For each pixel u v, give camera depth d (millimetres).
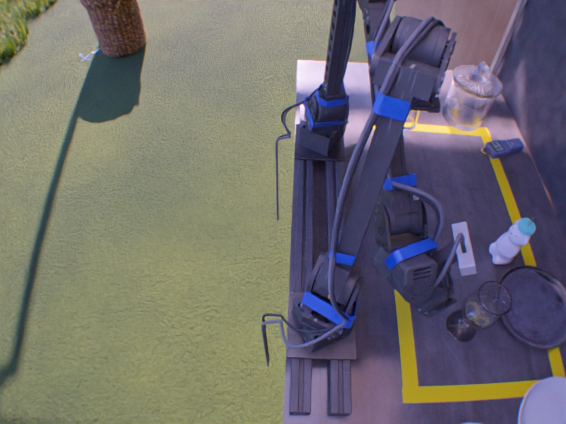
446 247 606
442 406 707
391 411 706
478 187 1022
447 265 558
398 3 3015
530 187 1024
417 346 779
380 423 694
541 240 923
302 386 707
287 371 754
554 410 677
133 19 2559
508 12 1455
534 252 903
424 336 791
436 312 651
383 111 429
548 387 705
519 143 1089
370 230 944
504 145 1082
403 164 584
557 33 920
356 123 1162
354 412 707
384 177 490
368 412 706
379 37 530
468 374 741
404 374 747
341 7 656
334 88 838
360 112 1192
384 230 594
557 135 959
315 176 1042
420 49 442
